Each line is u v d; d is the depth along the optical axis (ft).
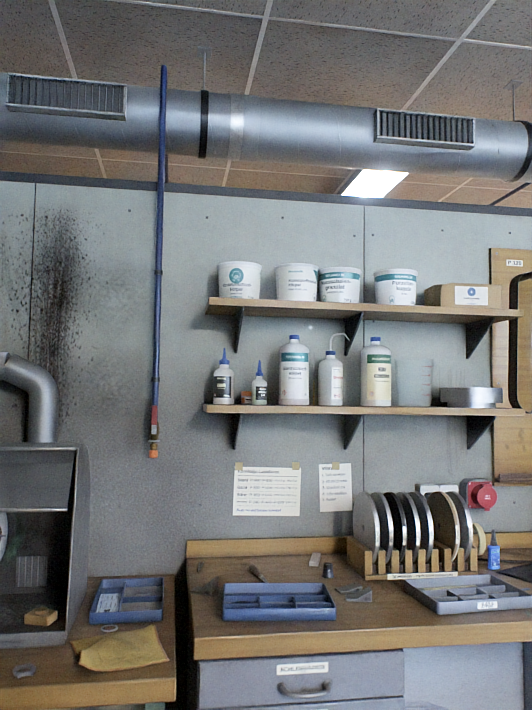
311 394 6.048
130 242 5.856
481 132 6.377
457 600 4.492
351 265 6.208
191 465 5.807
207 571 5.247
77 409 5.671
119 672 3.669
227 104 5.954
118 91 5.752
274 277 6.067
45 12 5.679
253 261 6.043
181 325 5.883
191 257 5.944
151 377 5.594
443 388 5.934
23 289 5.664
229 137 6.014
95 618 4.411
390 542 5.068
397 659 4.099
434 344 6.298
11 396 5.583
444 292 5.777
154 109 5.823
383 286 5.750
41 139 5.900
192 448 5.820
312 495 5.980
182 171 9.675
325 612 4.130
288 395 5.543
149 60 6.473
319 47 6.190
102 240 5.814
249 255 6.040
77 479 4.437
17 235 5.689
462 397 5.728
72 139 5.905
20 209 5.709
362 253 6.237
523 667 6.145
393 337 6.230
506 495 6.315
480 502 5.935
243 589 4.645
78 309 5.734
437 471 6.209
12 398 5.583
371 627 4.029
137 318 5.818
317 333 6.101
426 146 6.293
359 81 6.847
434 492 5.600
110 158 9.186
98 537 5.624
